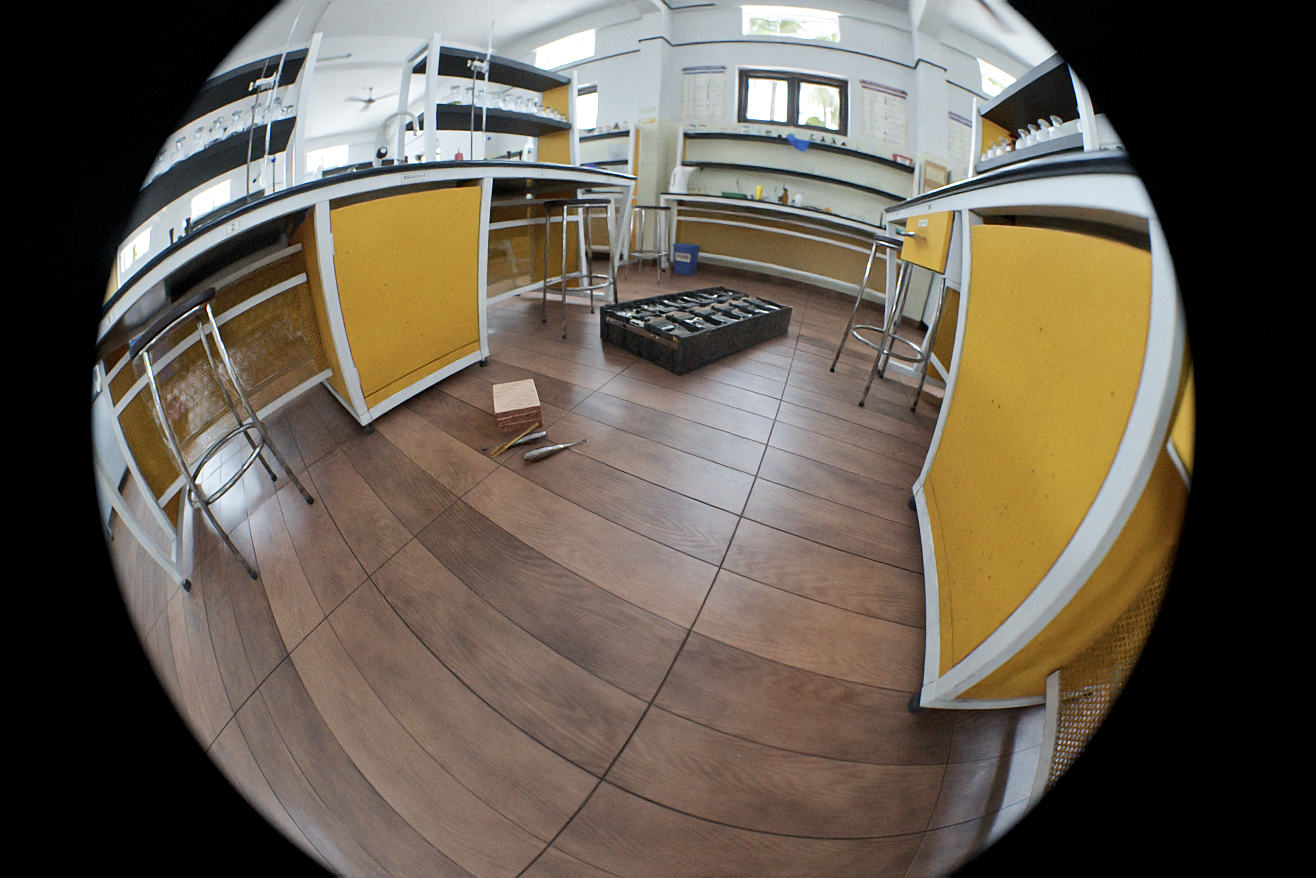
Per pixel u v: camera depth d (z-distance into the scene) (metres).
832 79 1.775
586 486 0.799
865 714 0.333
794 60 1.765
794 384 1.286
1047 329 0.196
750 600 0.557
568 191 1.735
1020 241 0.219
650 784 0.284
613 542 0.668
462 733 0.313
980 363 0.411
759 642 0.485
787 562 0.625
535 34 2.377
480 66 0.790
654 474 0.843
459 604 0.512
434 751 0.271
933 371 1.272
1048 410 0.202
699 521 0.721
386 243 0.687
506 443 0.880
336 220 0.509
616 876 0.136
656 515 0.733
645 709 0.392
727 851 0.171
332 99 1.954
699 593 0.574
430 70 0.657
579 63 2.582
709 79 2.256
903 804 0.150
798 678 0.418
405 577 0.534
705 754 0.324
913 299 2.340
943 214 0.460
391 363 0.903
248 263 0.579
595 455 0.895
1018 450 0.270
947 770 0.163
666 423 1.029
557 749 0.323
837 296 2.923
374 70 1.854
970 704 0.226
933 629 0.381
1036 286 0.206
